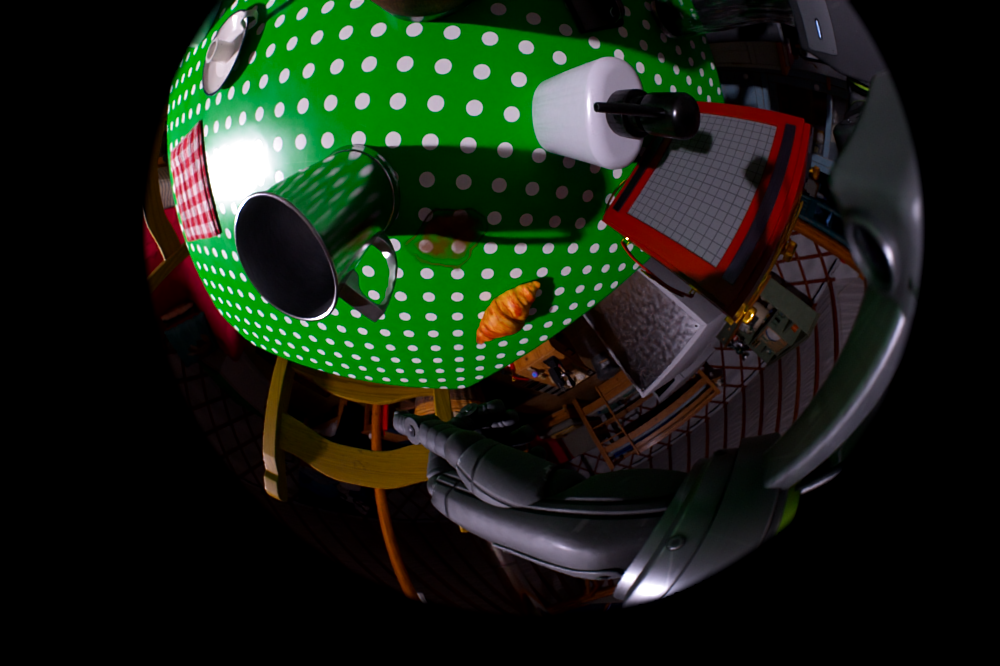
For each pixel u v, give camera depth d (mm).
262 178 122
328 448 148
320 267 132
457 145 207
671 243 184
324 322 223
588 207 294
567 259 321
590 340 1900
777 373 1174
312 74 111
